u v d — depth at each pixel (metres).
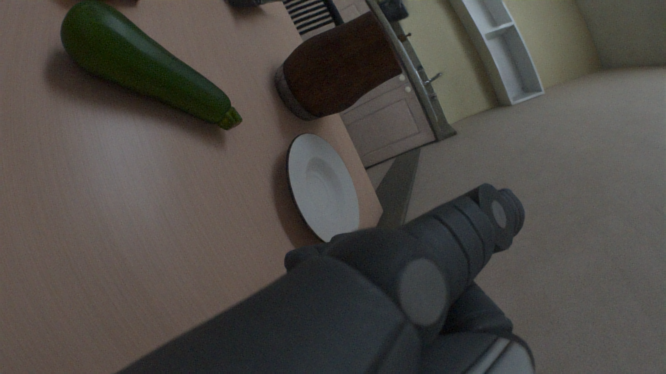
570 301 0.143
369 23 0.256
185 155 0.182
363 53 0.279
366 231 0.051
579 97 0.685
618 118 0.338
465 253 0.053
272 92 0.327
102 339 0.079
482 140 0.820
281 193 0.283
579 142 0.380
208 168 0.202
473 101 1.585
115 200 0.118
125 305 0.103
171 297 0.135
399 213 0.522
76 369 0.052
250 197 0.238
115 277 0.104
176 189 0.167
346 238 0.050
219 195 0.205
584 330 0.109
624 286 0.105
